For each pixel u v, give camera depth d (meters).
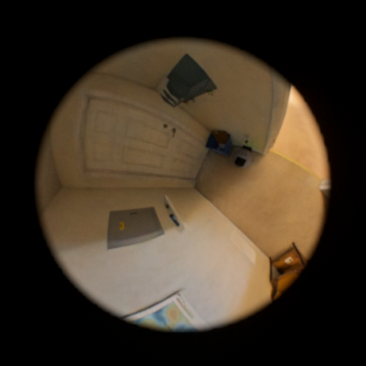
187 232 0.668
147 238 0.473
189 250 0.502
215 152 1.262
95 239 0.258
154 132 0.752
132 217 0.570
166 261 0.373
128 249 0.341
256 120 0.324
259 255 0.501
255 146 0.672
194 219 0.871
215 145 1.214
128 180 0.833
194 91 0.282
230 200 1.103
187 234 0.647
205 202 1.371
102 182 0.627
